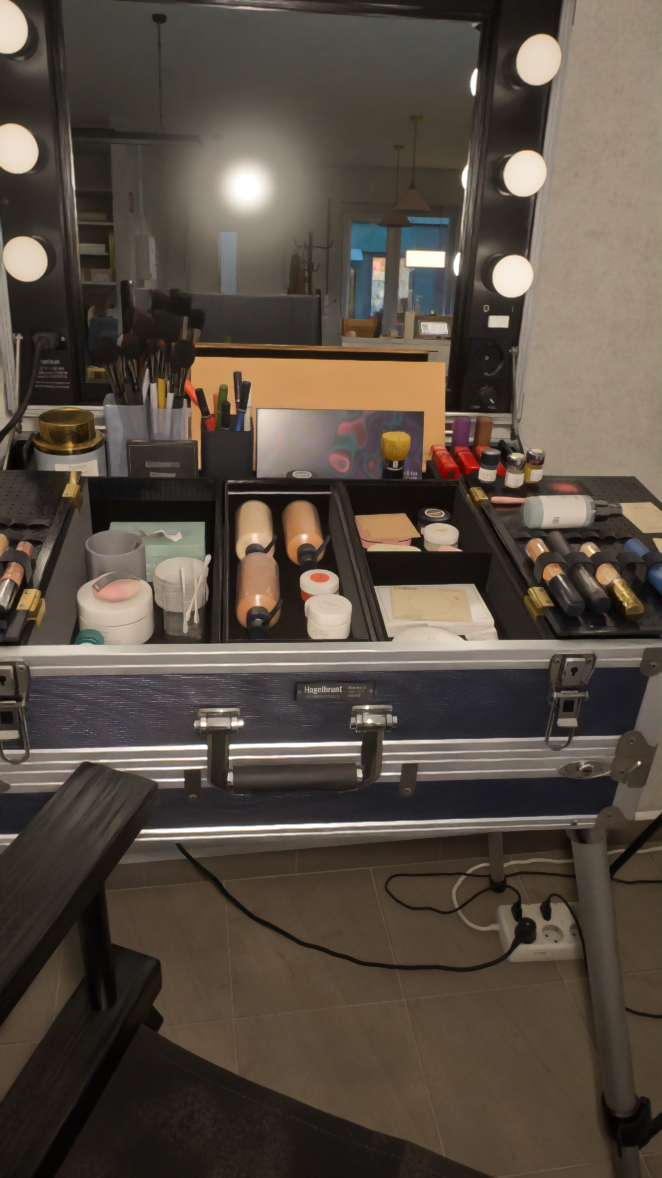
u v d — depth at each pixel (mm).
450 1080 1404
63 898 537
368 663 686
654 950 1640
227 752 698
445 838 1773
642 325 1294
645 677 723
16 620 680
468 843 1792
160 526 973
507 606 809
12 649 657
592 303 1265
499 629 820
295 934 1631
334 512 940
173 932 1621
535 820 793
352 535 863
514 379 1085
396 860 1784
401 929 1652
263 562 830
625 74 1119
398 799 766
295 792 750
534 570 787
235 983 1536
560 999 1541
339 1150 653
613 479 999
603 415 1359
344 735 723
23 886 543
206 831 760
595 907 860
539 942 1590
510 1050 1453
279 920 1656
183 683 681
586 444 1380
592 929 873
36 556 772
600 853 840
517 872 1781
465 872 1781
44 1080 625
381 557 845
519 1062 1436
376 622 724
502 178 992
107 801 610
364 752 712
